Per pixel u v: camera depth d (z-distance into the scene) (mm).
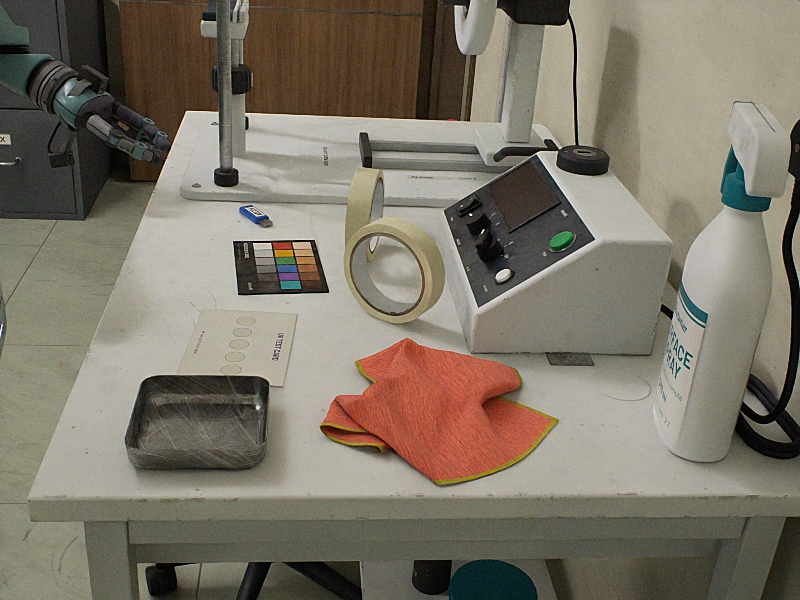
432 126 1492
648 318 846
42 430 1982
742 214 660
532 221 905
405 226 854
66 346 2294
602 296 832
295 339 851
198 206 1124
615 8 1252
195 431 713
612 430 753
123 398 748
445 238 999
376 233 860
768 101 839
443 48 3258
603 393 802
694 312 681
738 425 760
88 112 1084
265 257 1001
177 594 1591
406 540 710
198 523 685
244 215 1104
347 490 663
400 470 688
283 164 1244
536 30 1213
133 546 711
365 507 663
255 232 1065
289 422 734
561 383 813
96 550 684
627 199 902
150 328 852
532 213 916
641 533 727
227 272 967
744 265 654
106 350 813
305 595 1608
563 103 1492
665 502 685
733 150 688
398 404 731
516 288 825
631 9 1191
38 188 2933
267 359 813
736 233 661
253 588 1489
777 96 823
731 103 910
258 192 1145
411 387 749
